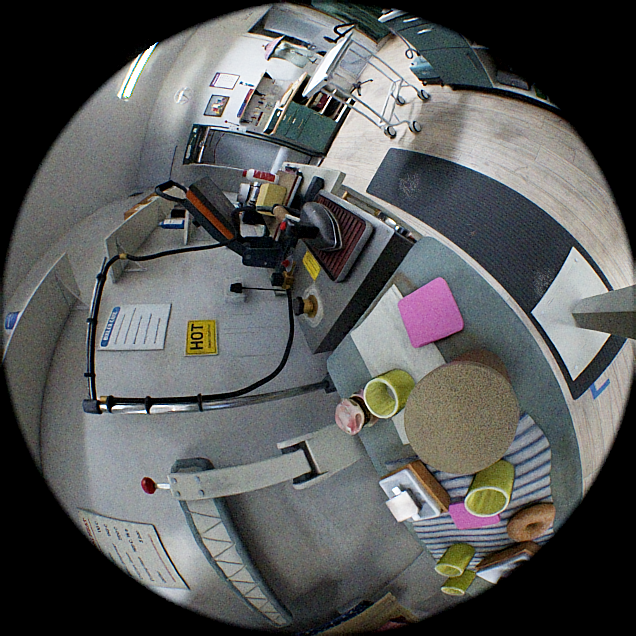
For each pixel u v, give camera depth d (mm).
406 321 257
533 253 418
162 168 1315
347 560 174
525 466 67
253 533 197
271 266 874
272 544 186
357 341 353
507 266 569
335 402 583
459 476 149
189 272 709
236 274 843
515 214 453
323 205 436
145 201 668
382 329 308
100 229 539
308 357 678
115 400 207
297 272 627
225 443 353
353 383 375
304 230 342
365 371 346
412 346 257
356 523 283
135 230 544
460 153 600
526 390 104
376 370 316
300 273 607
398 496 181
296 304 512
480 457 67
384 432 294
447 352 209
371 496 362
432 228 943
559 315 313
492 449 62
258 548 165
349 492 361
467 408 87
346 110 1341
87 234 442
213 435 353
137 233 577
